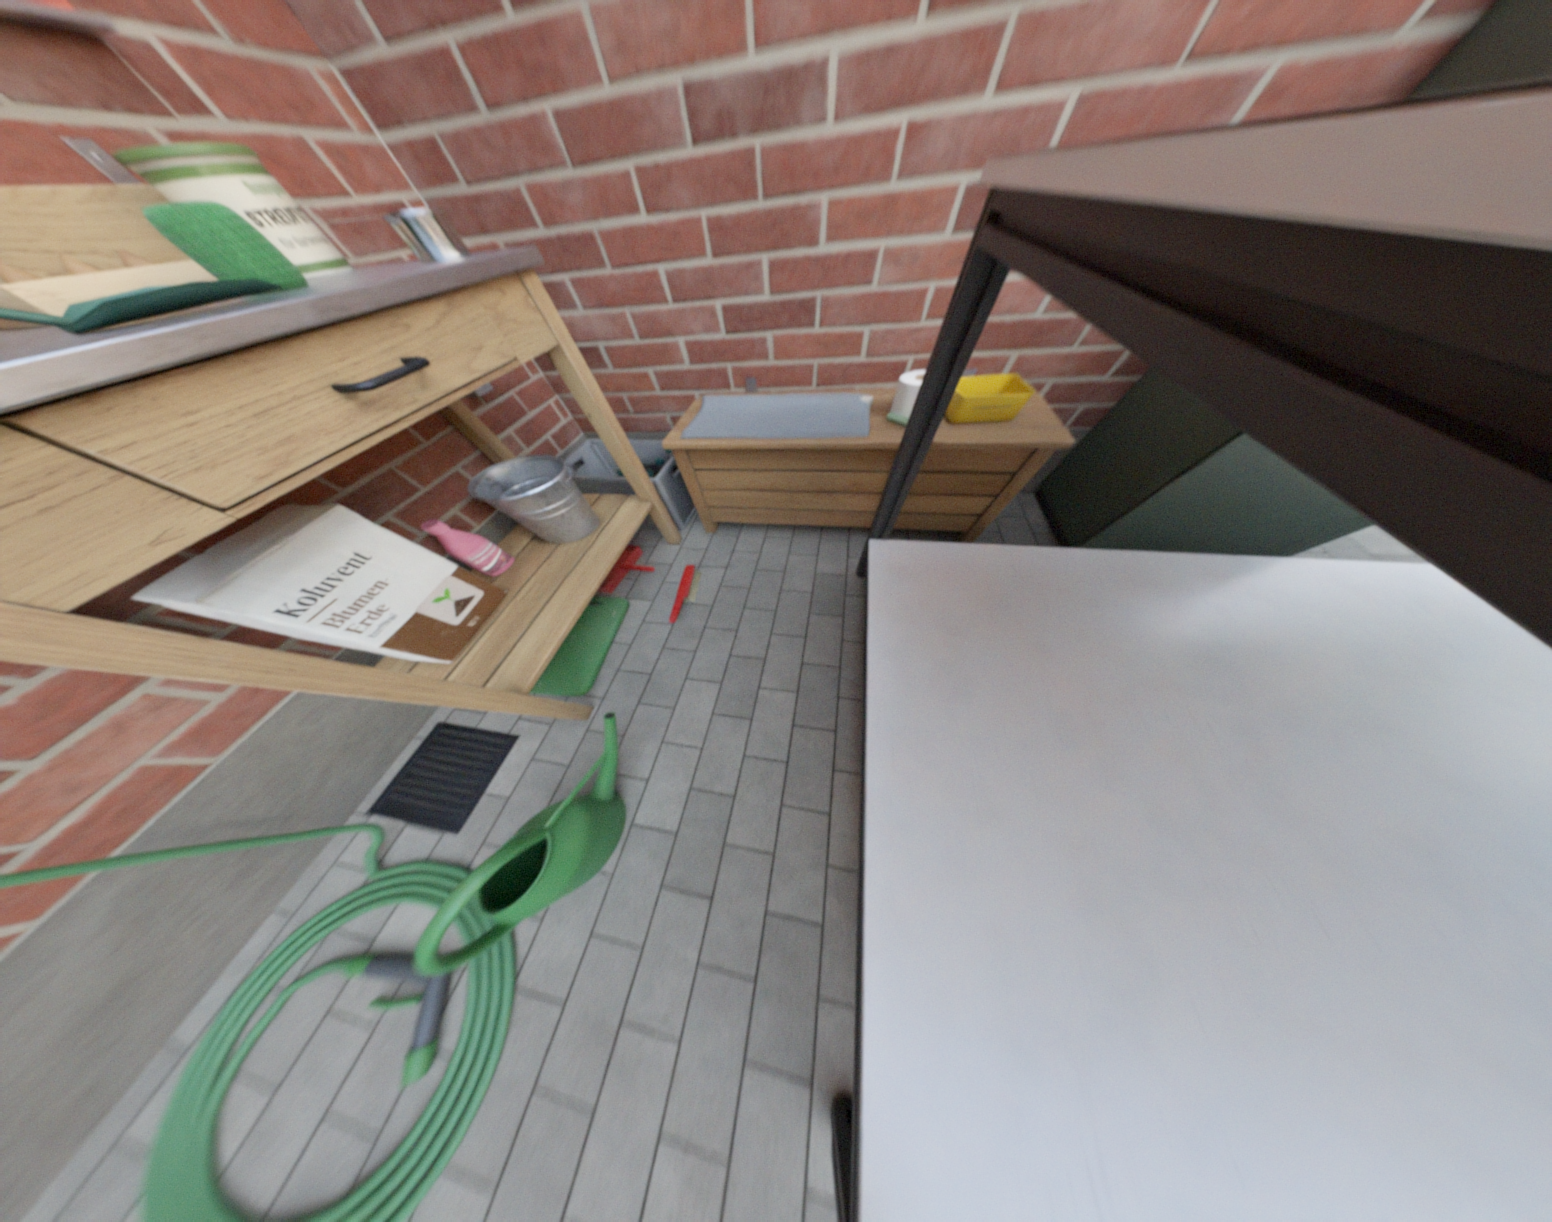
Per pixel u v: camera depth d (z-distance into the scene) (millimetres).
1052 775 497
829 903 584
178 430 264
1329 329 89
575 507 842
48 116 388
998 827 464
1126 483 840
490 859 459
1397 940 371
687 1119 460
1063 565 744
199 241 320
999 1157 311
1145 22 454
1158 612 650
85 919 470
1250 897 401
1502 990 345
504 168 661
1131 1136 312
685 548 1210
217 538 532
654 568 1088
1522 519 56
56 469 227
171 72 451
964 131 551
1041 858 440
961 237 663
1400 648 568
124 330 252
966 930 405
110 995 496
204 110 477
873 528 812
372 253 658
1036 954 388
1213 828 444
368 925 620
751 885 609
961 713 564
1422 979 353
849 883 599
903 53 498
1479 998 343
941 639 655
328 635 512
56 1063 464
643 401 1102
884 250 694
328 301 319
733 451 883
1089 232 176
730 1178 430
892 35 487
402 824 722
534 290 542
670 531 1146
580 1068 495
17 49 369
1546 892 384
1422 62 453
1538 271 58
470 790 750
